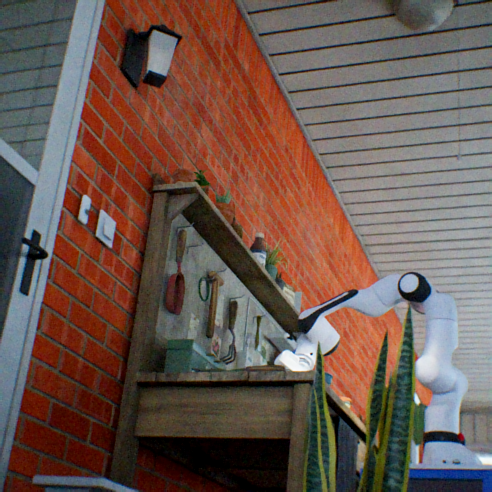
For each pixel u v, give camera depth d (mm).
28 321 2087
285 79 4129
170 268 2777
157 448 2595
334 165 4839
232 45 3576
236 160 3541
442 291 6404
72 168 2309
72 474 2222
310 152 4669
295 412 2290
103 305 2425
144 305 2596
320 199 4818
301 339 3167
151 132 2796
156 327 2654
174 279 2718
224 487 3211
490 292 6338
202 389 2438
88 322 2343
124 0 2660
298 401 2301
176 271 2820
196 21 3213
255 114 3811
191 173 2789
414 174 4851
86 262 2351
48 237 2181
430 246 5703
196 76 3182
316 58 3957
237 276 3367
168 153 2913
